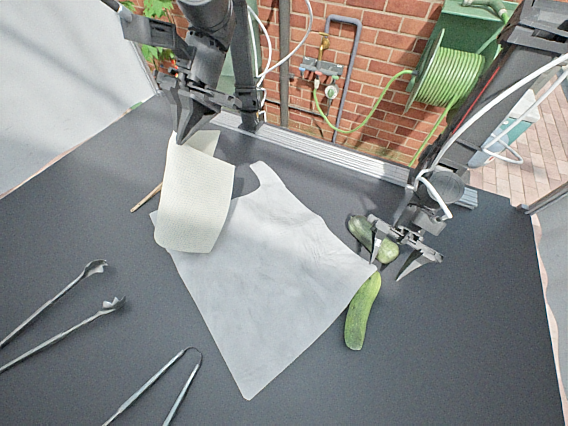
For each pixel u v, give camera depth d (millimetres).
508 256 569
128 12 237
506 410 404
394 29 1271
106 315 470
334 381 420
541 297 515
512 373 434
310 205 638
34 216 593
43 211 603
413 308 494
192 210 431
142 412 389
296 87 1781
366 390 414
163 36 262
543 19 330
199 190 422
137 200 631
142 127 804
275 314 476
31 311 470
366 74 1503
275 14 1459
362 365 434
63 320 462
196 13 261
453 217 629
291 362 431
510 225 620
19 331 441
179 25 1790
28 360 424
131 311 475
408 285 521
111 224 587
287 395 407
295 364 432
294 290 495
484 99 371
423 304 499
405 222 464
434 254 464
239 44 565
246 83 636
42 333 449
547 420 398
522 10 323
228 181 488
